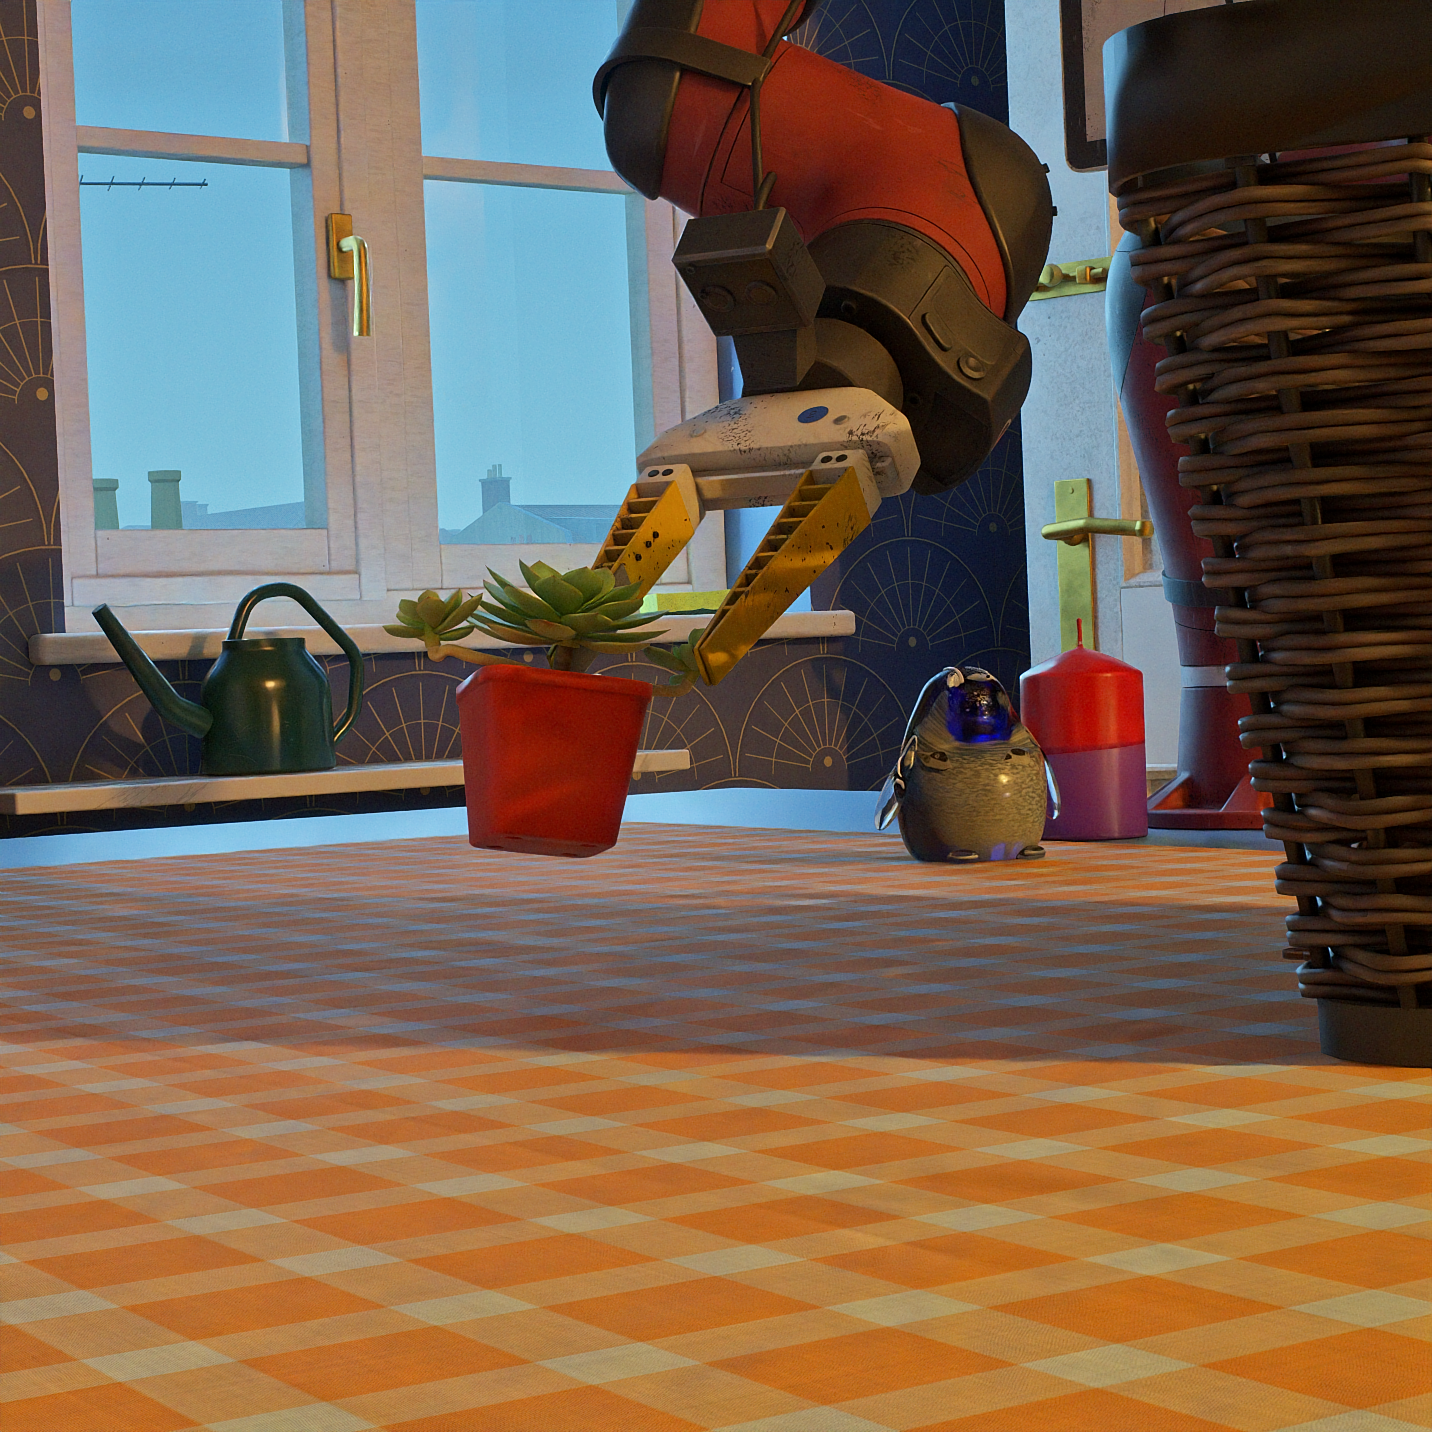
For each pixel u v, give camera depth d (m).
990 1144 0.614
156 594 2.931
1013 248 1.166
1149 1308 0.456
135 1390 0.430
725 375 3.360
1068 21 1.752
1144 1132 0.621
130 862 1.741
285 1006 0.932
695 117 1.197
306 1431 0.403
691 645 0.976
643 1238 0.529
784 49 1.208
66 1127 0.693
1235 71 0.673
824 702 3.259
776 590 0.998
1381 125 0.660
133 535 2.926
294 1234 0.546
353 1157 0.632
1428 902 0.688
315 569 3.049
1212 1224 0.519
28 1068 0.805
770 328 1.070
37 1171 0.631
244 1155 0.641
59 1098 0.743
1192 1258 0.491
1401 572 0.680
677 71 1.198
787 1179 0.583
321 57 3.058
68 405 2.884
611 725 0.957
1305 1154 0.586
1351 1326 0.438
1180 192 0.701
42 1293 0.502
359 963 1.063
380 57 3.107
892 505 3.322
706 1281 0.489
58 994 0.998
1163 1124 0.630
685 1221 0.543
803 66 1.202
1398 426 0.672
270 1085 0.750
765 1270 0.496
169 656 2.745
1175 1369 0.417
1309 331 0.907
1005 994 0.882
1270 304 0.674
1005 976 0.931
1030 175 1.197
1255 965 0.932
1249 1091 0.671
